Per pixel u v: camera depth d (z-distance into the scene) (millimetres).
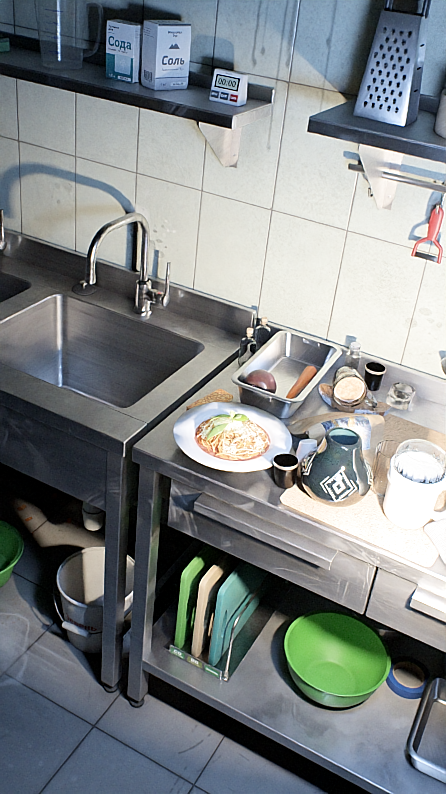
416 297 1869
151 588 1884
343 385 1837
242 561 1936
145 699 2129
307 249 1953
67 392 1808
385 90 1594
